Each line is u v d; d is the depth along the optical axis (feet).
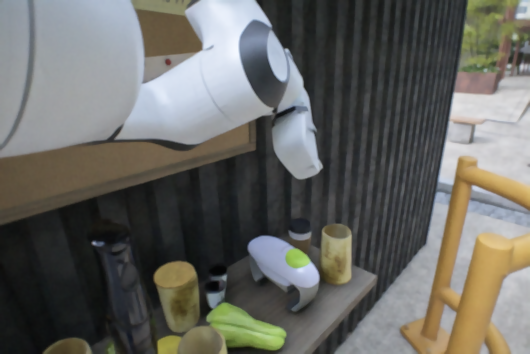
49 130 0.409
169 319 2.018
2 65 0.306
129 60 0.464
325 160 3.615
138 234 2.104
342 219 4.183
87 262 1.890
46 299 1.747
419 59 4.931
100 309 2.020
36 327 1.745
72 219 1.771
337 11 3.056
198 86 1.050
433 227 9.123
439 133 6.909
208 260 2.554
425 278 6.996
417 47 4.845
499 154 15.830
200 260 2.567
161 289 1.905
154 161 1.941
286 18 2.624
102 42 0.405
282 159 1.474
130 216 2.027
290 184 3.155
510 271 2.290
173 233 2.241
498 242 2.265
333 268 2.437
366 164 4.450
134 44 0.471
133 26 0.469
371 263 5.453
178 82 1.087
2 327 1.567
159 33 1.776
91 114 0.448
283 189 3.171
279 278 2.195
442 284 4.846
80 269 1.851
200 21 1.103
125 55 0.452
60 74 0.365
